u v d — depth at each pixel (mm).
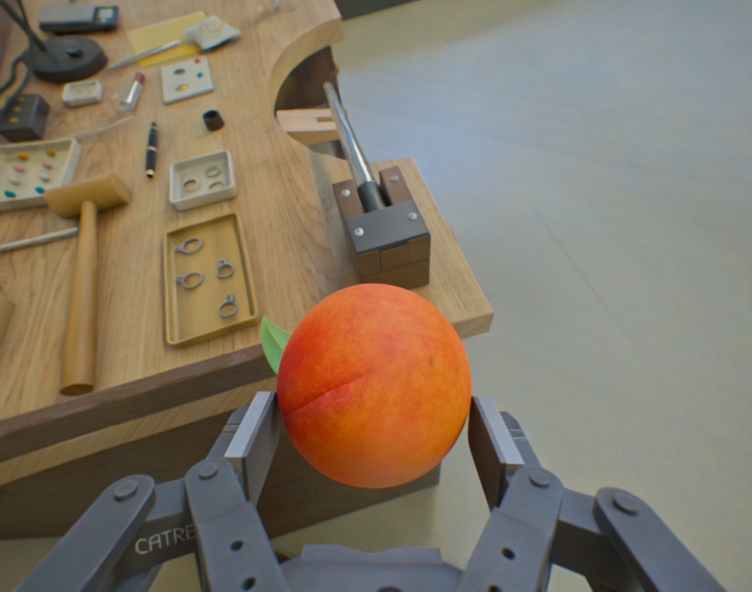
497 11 2573
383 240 350
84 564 90
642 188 1648
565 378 1267
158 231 505
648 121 1853
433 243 441
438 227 453
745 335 1282
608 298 1400
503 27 2464
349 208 380
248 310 418
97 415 346
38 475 428
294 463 638
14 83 737
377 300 141
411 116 2113
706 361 1249
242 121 616
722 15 2152
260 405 143
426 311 144
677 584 88
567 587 1001
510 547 86
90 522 99
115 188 514
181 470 530
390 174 399
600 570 105
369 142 2041
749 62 1944
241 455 120
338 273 434
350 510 1106
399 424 123
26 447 357
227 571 81
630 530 97
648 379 1237
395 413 123
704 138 1748
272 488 719
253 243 475
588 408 1211
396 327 133
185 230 487
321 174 528
